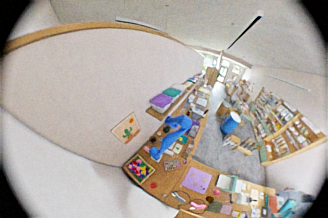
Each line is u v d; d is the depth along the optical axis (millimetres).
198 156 1510
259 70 1890
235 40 562
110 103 350
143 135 851
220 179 464
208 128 2175
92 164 250
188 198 393
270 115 1037
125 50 268
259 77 1977
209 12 540
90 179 140
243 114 1721
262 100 1679
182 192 461
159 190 485
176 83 1036
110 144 432
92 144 283
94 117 275
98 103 278
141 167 647
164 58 567
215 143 1740
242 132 1892
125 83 388
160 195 436
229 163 1180
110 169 406
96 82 227
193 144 912
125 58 298
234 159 1221
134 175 577
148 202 286
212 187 445
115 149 495
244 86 3961
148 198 350
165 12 856
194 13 745
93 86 221
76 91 151
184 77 1218
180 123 496
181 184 541
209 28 1309
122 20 413
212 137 1907
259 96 2011
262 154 821
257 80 2209
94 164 270
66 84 100
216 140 1812
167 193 458
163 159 799
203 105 1666
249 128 1987
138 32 246
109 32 140
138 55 354
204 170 648
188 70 1248
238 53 2376
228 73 5430
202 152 1583
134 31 225
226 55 3863
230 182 389
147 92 609
